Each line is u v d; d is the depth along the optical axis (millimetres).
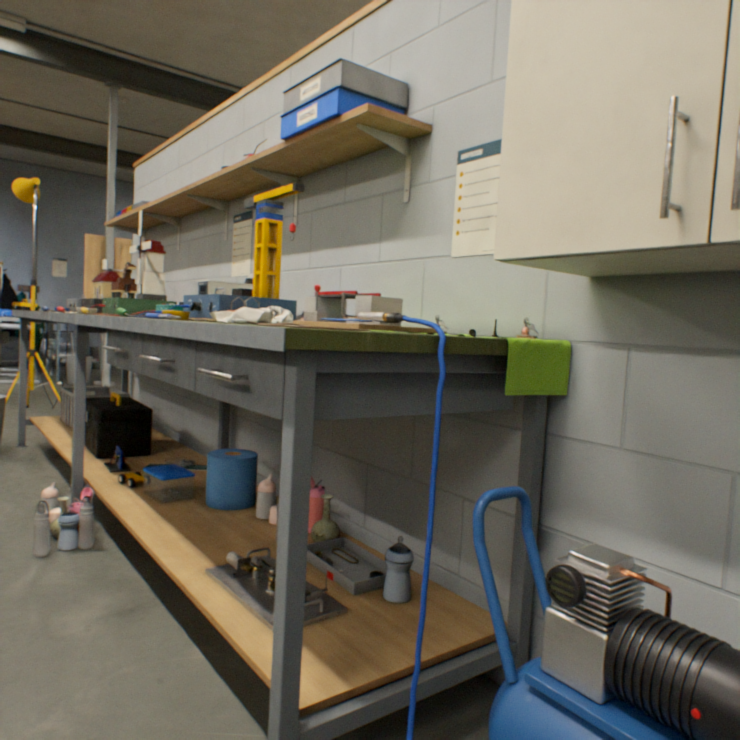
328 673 1215
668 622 907
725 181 820
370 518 2001
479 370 1256
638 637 900
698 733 815
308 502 1022
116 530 2501
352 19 2083
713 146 832
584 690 951
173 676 1505
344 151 2009
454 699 1475
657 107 896
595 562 965
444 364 1106
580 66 1003
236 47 4994
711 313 1135
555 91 1042
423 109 1798
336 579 1647
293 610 1023
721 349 1121
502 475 1544
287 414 1009
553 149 1045
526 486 1396
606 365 1310
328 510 1922
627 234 934
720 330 1122
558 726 952
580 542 1360
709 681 809
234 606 1478
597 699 933
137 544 2361
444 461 1717
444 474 1717
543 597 1153
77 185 9749
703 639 862
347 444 2112
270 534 1997
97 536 2422
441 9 1737
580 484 1360
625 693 900
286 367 1013
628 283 1270
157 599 1910
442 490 1723
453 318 1691
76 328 2428
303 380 995
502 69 1551
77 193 9759
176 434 3551
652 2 903
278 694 1029
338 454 2158
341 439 2143
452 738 1333
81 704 1377
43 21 4732
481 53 1610
